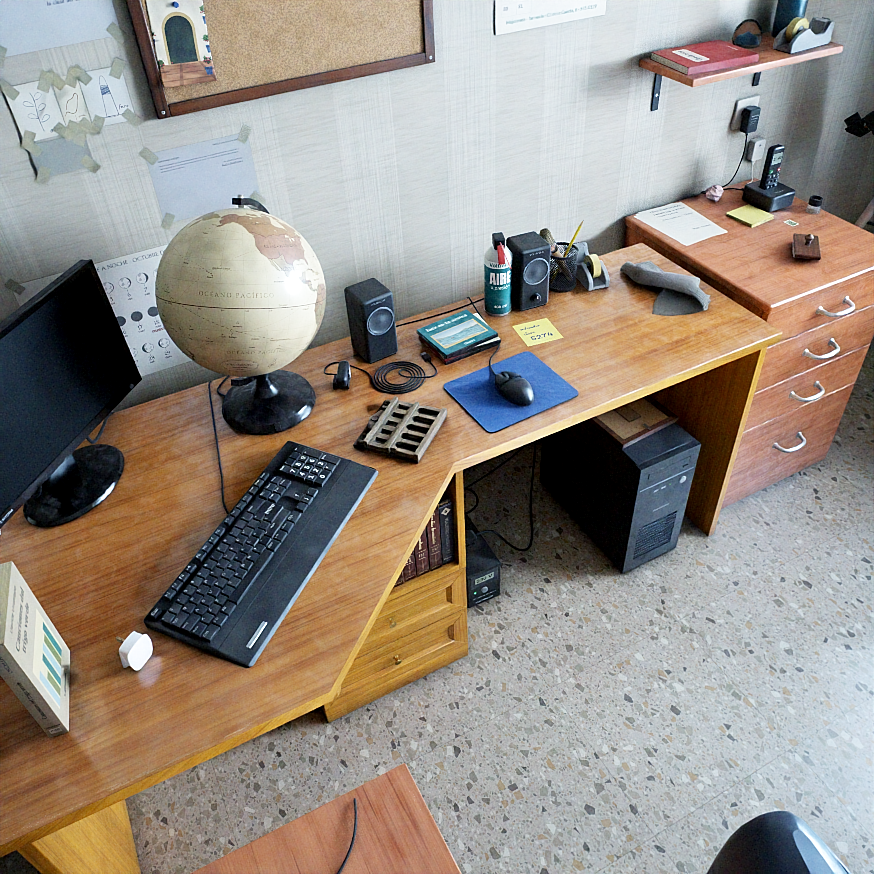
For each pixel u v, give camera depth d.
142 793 1.752
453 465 1.489
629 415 2.014
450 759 1.782
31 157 1.418
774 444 2.234
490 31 1.695
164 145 1.516
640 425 1.988
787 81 2.199
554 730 1.823
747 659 1.939
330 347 1.798
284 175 1.667
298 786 1.750
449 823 1.674
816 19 1.933
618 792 1.707
